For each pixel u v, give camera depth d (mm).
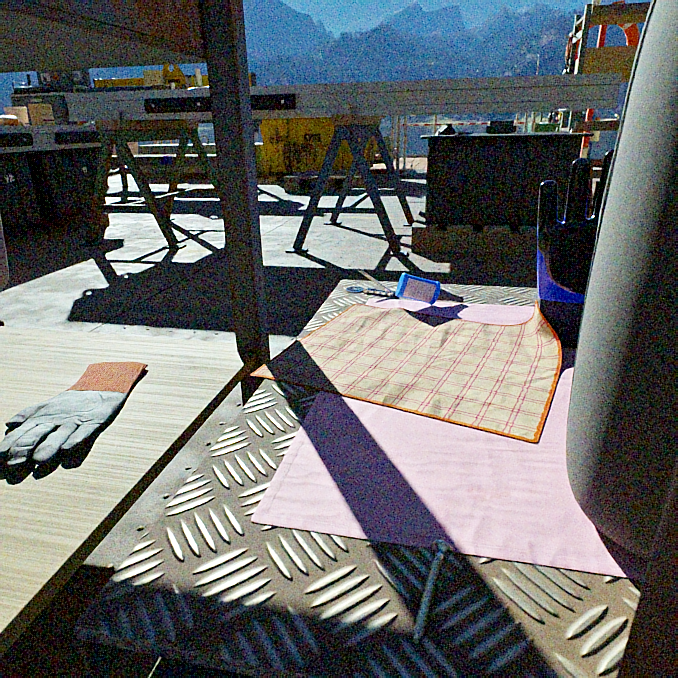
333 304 849
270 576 337
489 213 2427
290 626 303
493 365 619
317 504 399
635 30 5254
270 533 373
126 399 728
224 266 2309
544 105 2171
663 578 174
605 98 2120
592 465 337
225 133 741
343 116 2219
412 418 514
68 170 3228
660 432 291
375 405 539
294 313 1710
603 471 329
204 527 380
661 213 267
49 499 533
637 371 294
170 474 924
